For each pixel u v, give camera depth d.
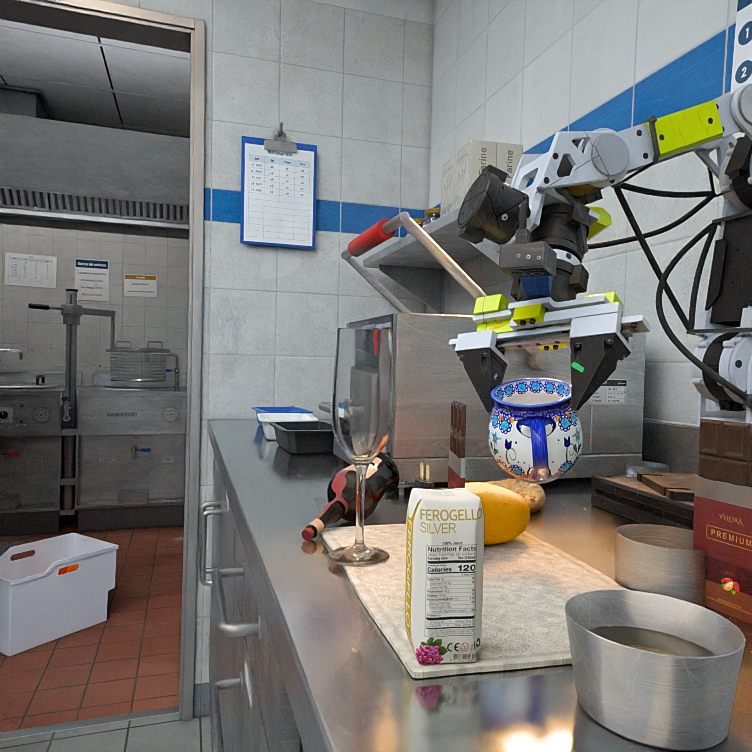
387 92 2.059
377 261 1.860
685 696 0.314
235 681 0.919
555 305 0.607
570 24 1.349
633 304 1.140
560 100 1.377
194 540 1.908
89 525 3.924
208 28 1.893
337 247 2.024
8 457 3.842
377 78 2.048
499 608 0.483
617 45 1.201
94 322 4.535
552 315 0.604
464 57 1.858
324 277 2.014
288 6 1.960
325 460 1.195
